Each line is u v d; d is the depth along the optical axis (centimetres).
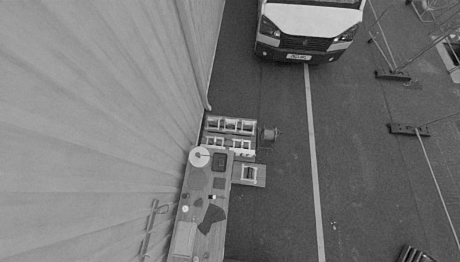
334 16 312.2
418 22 468.2
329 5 315.1
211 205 209.9
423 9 489.8
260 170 301.1
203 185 218.3
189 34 183.0
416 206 287.8
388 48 405.9
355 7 312.8
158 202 161.6
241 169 302.1
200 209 208.7
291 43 339.3
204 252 191.4
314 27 313.1
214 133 326.1
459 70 402.0
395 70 375.2
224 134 325.3
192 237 196.8
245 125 314.1
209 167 228.7
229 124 333.5
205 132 327.0
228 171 226.5
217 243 194.8
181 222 202.7
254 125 332.4
